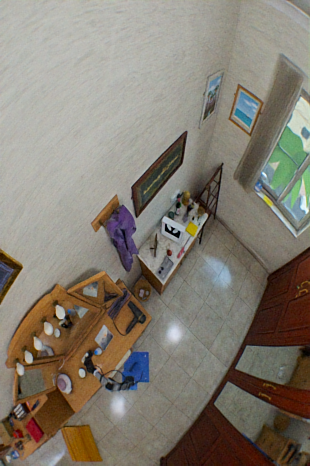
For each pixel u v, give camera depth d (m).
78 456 1.416
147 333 2.297
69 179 0.664
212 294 2.495
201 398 1.925
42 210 0.609
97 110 0.596
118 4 0.355
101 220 0.997
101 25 0.376
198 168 2.267
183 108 1.120
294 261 1.854
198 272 2.623
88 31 0.359
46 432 0.967
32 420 0.938
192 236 1.964
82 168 0.698
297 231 1.775
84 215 0.871
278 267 2.328
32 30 0.221
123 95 0.656
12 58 0.224
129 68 0.588
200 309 2.418
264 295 2.315
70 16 0.280
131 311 1.701
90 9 0.307
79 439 1.560
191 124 1.369
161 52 0.654
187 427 1.754
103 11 0.342
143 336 2.280
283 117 1.226
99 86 0.536
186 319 2.368
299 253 1.827
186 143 1.498
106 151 0.770
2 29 0.142
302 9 0.332
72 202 0.748
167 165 1.388
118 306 1.686
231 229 2.799
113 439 1.654
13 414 0.914
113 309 1.676
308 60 0.639
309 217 1.520
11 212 0.470
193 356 2.169
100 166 0.790
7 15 0.126
